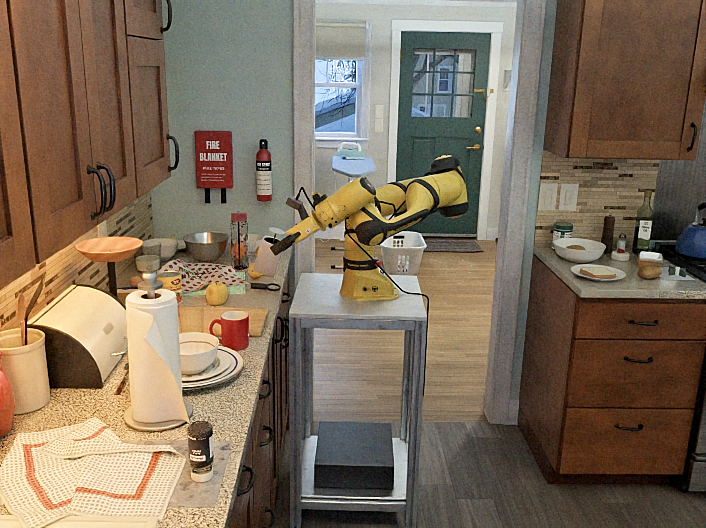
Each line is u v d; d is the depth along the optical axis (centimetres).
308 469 273.4
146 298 152.2
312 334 326.7
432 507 275.6
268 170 298.8
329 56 651.7
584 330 262.7
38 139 116.0
